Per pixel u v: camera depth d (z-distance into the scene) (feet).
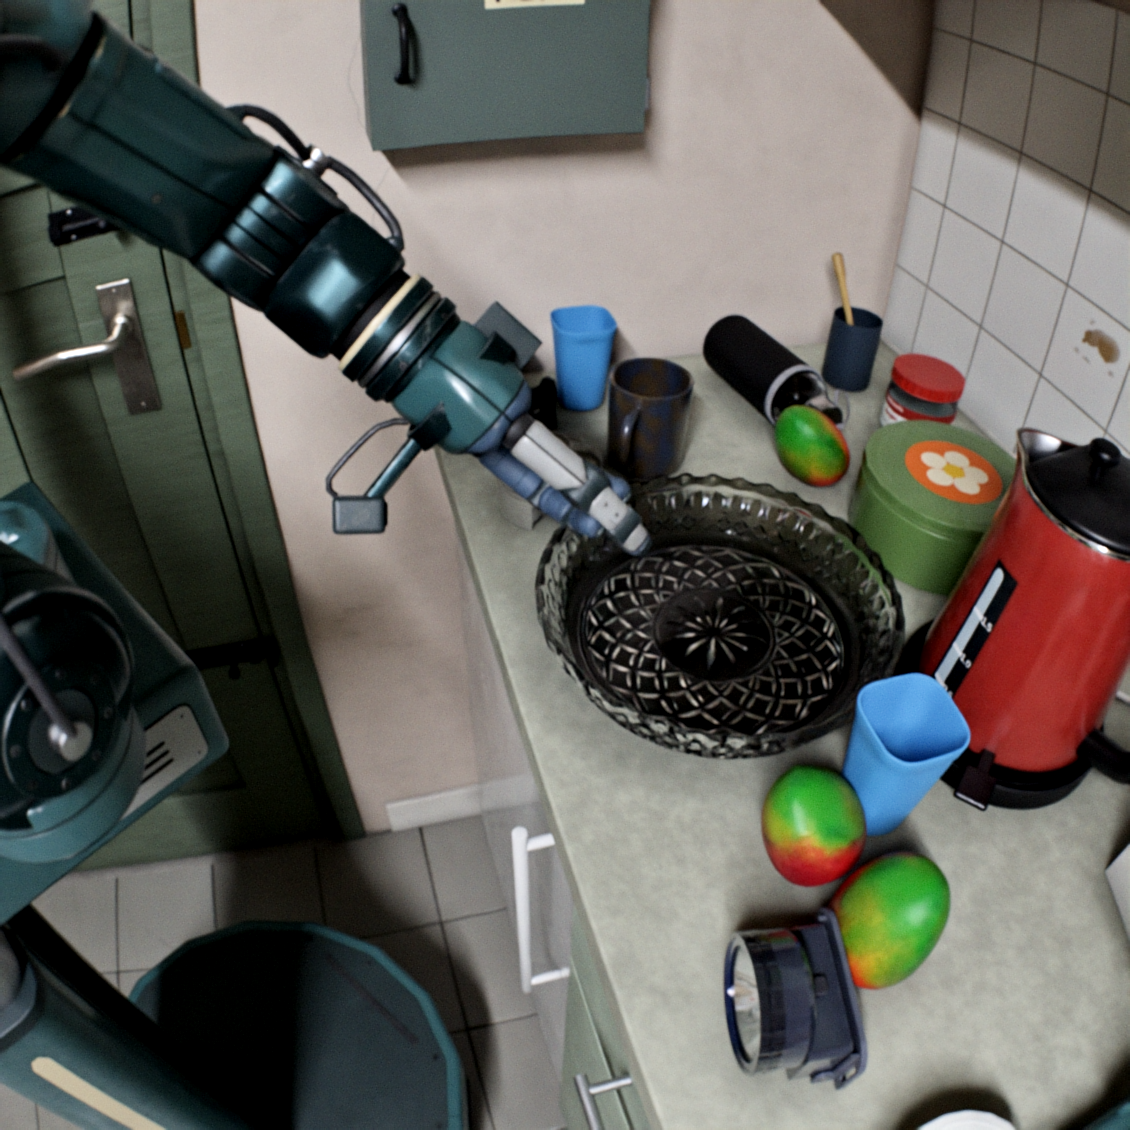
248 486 3.146
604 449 2.786
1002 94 2.363
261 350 2.844
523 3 2.076
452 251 2.817
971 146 2.618
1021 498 1.545
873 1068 1.331
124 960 4.163
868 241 3.228
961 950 1.502
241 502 3.182
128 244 2.442
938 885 1.318
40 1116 3.286
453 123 2.276
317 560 3.526
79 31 0.644
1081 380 2.414
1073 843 1.668
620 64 2.276
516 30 2.129
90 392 2.764
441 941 4.439
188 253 1.065
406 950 4.388
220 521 3.269
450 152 2.578
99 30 0.690
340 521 1.278
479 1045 3.990
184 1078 2.206
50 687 0.862
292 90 2.284
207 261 1.097
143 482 3.042
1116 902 1.533
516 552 2.397
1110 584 1.404
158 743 1.418
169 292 2.621
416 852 4.862
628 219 2.914
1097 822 1.704
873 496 2.314
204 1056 3.104
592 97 2.329
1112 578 1.397
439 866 4.798
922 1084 1.293
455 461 2.723
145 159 0.839
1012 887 1.601
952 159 2.744
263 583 3.470
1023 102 2.279
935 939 1.308
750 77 2.644
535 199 2.772
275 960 3.526
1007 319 2.704
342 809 4.667
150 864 4.648
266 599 3.530
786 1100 1.298
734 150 2.827
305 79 2.273
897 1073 1.317
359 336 1.188
